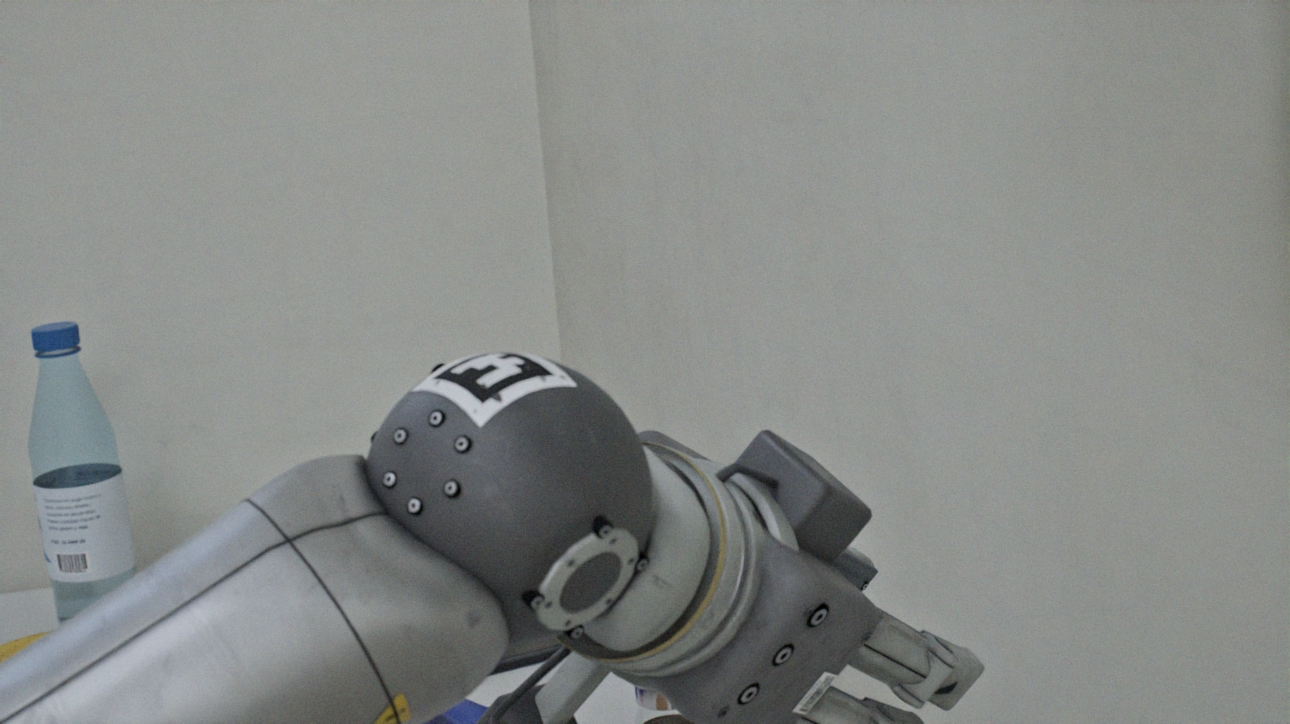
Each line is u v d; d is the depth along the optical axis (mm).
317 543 432
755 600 527
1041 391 657
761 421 990
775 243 926
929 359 754
